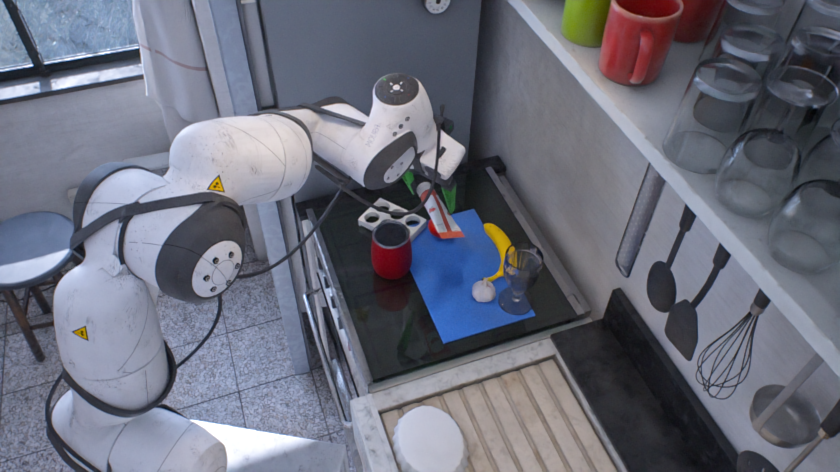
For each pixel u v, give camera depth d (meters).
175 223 0.717
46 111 2.298
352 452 1.903
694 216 0.889
